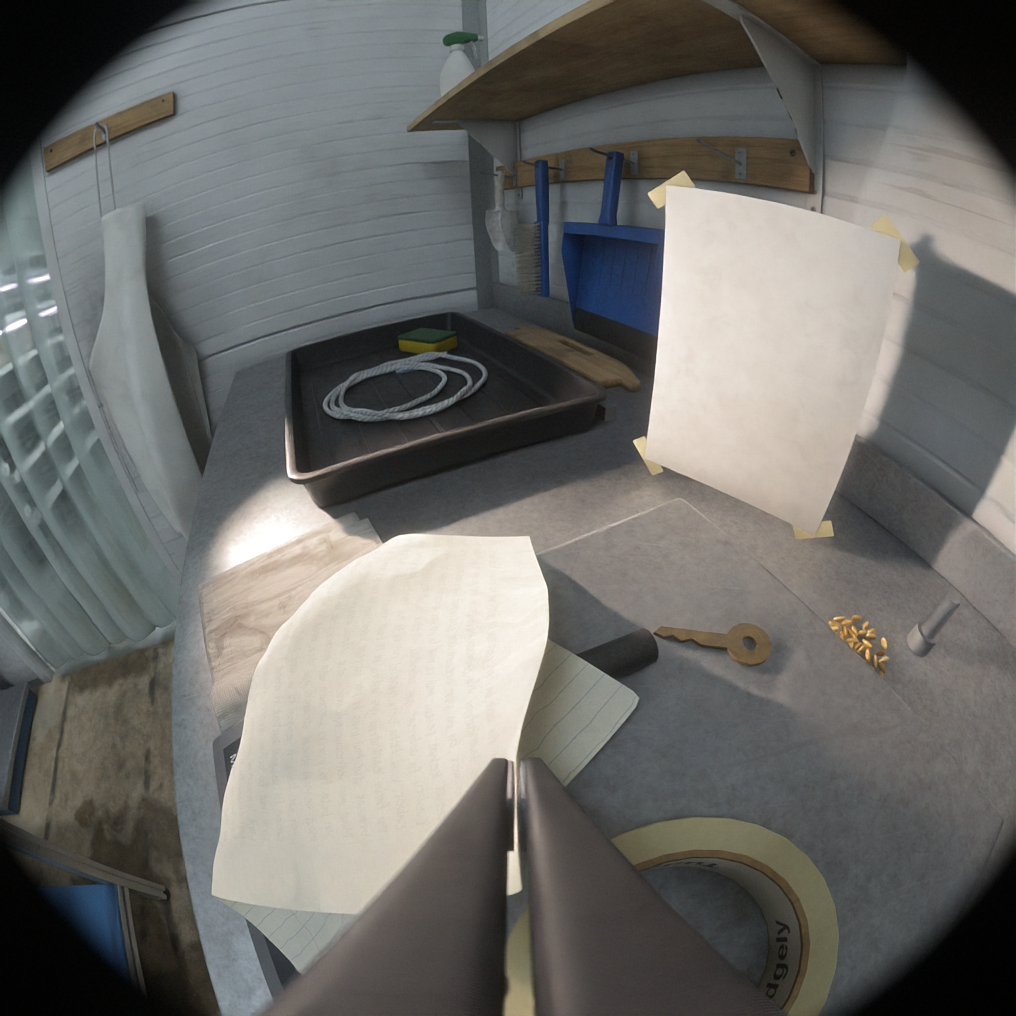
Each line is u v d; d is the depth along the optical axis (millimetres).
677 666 177
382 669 155
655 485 479
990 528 264
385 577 211
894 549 371
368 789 118
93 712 981
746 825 99
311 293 976
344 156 791
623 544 240
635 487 478
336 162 792
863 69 170
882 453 383
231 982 106
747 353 342
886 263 208
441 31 634
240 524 454
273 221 813
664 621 197
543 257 779
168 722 1029
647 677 174
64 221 474
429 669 147
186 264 755
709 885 101
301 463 479
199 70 440
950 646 259
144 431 825
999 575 250
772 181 358
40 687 987
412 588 202
